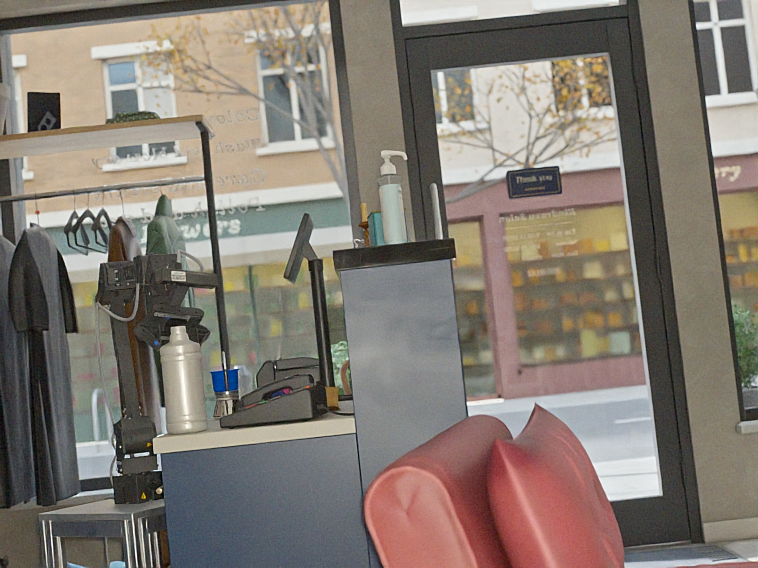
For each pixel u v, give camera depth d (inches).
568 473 61.25
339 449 87.20
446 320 87.85
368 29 187.41
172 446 87.21
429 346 87.72
